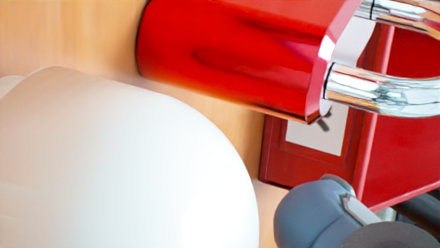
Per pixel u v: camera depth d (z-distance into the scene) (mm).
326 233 188
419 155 412
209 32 236
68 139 157
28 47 194
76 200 151
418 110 230
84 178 153
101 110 163
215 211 160
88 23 216
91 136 158
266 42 232
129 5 234
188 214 156
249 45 233
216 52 235
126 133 159
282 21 233
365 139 360
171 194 155
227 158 169
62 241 150
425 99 229
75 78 173
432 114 231
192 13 238
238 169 171
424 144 419
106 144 156
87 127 159
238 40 233
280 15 235
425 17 258
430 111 230
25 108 163
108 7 223
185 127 165
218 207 161
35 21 194
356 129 365
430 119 435
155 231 152
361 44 263
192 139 164
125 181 153
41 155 156
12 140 158
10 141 158
